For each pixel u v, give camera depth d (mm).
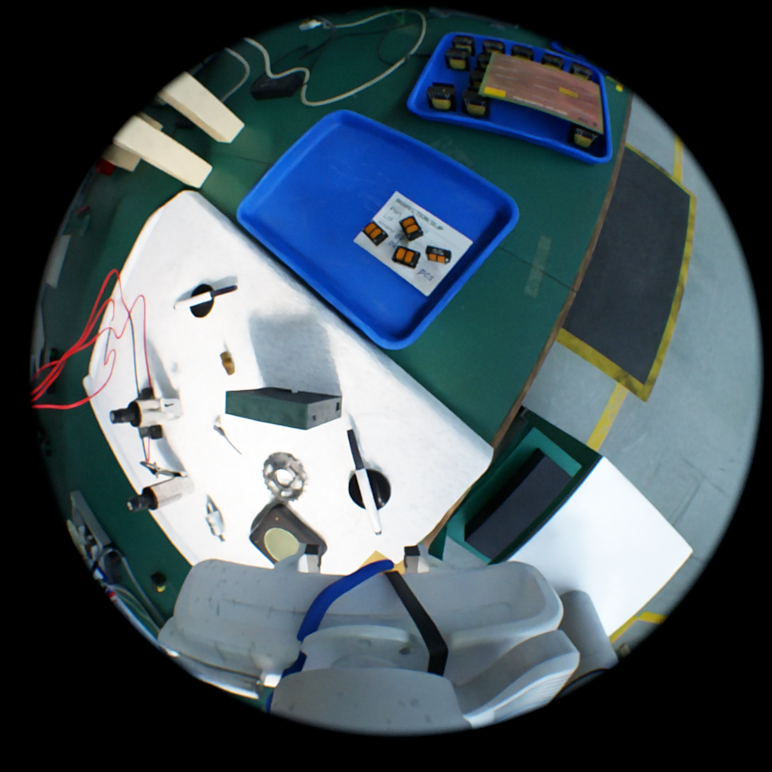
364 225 424
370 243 420
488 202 391
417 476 381
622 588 381
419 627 105
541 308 385
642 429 1004
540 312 385
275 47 478
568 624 325
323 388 402
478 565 1125
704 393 932
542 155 377
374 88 425
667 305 971
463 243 396
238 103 485
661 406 986
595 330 1042
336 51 442
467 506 921
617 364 1026
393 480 387
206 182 488
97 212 600
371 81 417
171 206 467
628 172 979
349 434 374
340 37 442
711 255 899
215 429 425
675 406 970
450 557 1146
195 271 445
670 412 975
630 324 1012
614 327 1026
